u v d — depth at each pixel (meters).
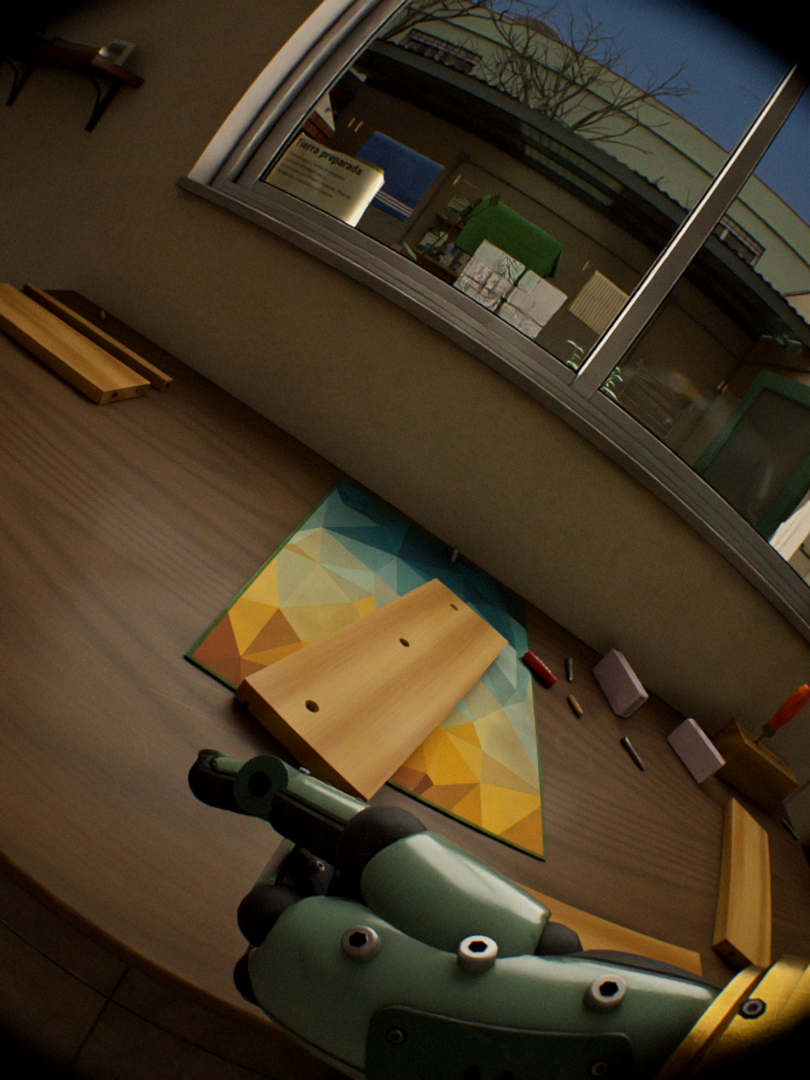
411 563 0.699
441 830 0.367
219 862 0.256
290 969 0.075
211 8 0.590
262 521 0.575
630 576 0.807
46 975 0.571
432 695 0.463
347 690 0.407
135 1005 0.621
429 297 0.800
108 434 0.526
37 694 0.267
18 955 0.568
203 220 0.743
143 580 0.399
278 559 0.532
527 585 0.843
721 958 0.370
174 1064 0.557
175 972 0.189
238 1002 0.191
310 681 0.392
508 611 0.756
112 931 0.189
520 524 0.815
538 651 0.713
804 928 0.479
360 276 0.717
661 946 0.334
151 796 0.265
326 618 0.501
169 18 0.603
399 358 0.768
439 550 0.788
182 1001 0.677
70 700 0.280
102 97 0.677
